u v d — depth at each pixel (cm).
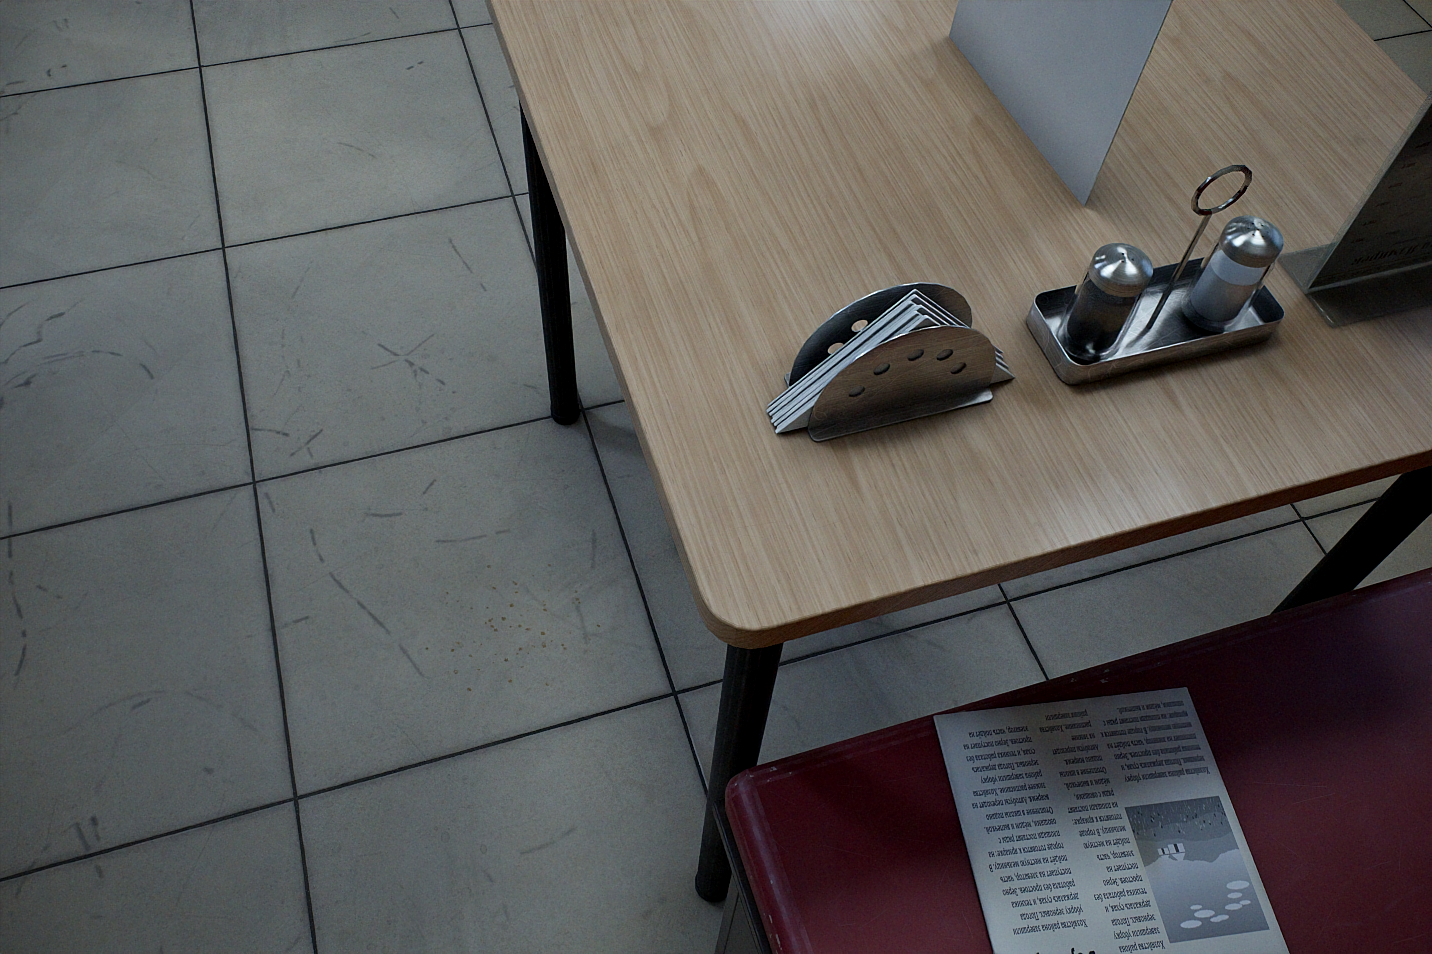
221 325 172.9
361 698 141.8
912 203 85.5
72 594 147.6
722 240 82.5
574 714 141.9
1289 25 99.8
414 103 202.3
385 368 169.9
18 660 142.4
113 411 163.5
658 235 82.4
